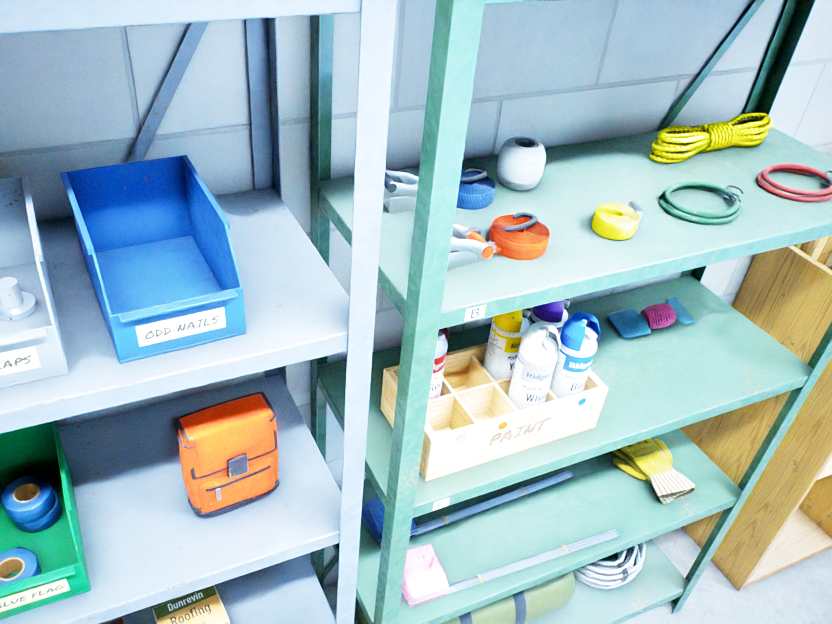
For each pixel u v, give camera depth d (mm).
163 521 1158
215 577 1100
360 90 712
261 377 1434
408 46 1139
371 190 789
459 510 1716
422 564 1564
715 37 1390
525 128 1333
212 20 620
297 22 1045
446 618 1523
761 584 2230
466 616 1768
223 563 1107
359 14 1076
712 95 1480
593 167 1317
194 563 1104
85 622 1037
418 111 1217
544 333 1219
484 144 1316
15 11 557
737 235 1161
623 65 1339
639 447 1851
